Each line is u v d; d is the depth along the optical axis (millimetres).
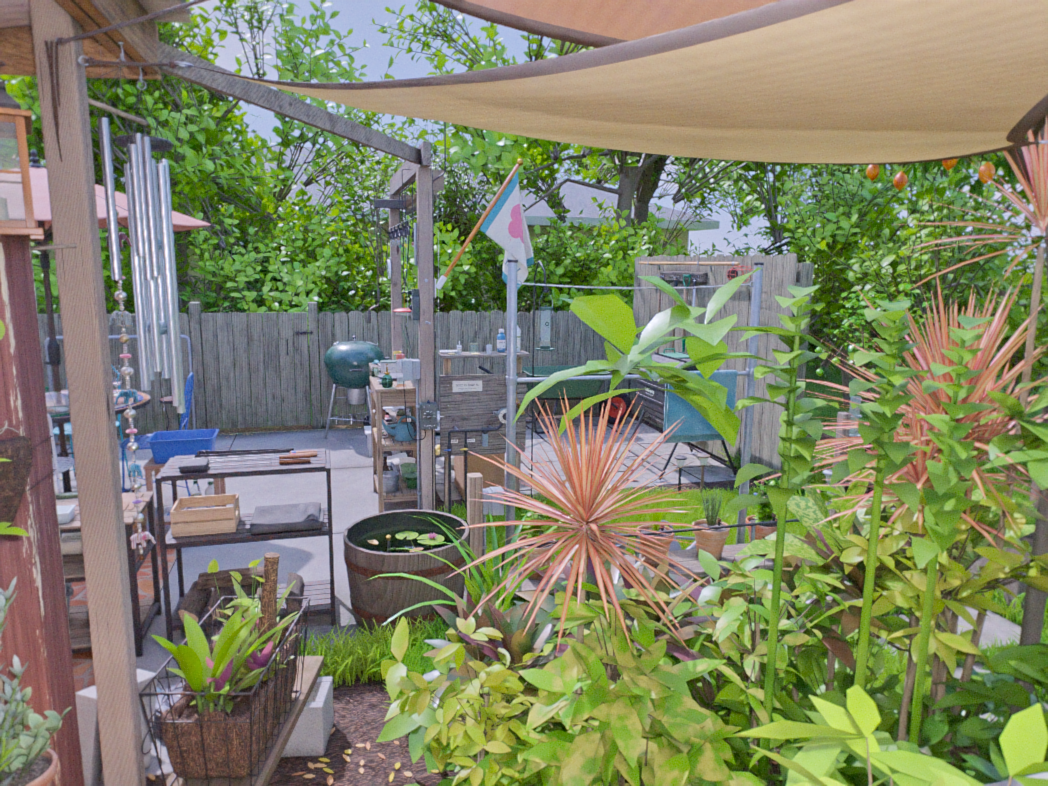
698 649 2253
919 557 1669
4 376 1711
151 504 3497
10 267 1706
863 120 936
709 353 1905
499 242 4830
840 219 7969
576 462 1760
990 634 3491
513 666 2101
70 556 3285
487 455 5320
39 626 1824
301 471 3347
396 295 6638
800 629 2218
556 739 1774
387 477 5033
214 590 3532
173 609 3651
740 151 1503
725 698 2137
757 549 2313
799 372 5554
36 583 1806
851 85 691
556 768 1689
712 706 2435
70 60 1938
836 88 707
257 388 7342
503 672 1800
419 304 4724
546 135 1575
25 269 1791
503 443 5039
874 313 1495
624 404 7894
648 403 6158
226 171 9449
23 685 1836
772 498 1614
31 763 1684
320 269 9155
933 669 2444
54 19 1914
